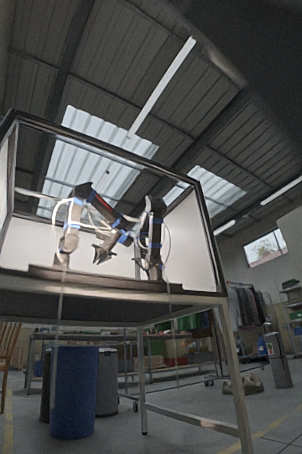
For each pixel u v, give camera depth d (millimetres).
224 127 3702
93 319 1416
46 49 2452
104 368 1916
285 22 103
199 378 3655
